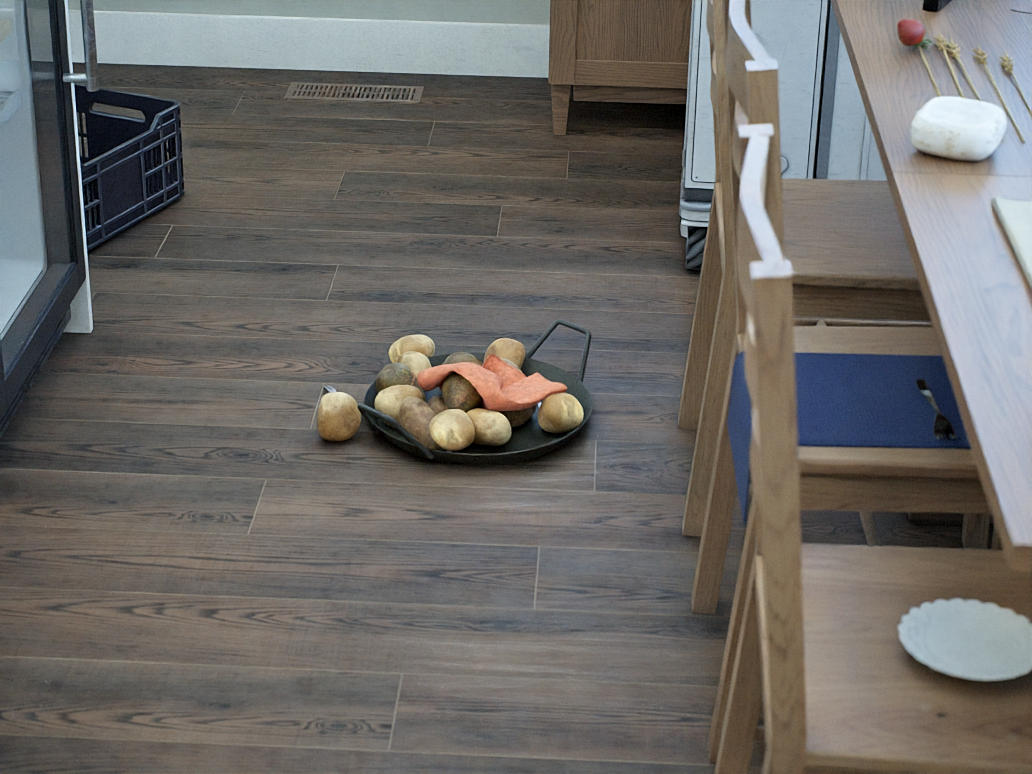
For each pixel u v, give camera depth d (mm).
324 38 5386
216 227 4427
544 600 3113
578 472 3476
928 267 2320
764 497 1899
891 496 2586
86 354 3851
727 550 3255
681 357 3888
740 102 2460
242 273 4207
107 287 4130
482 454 3455
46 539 3246
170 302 4071
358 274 4213
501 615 3074
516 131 5019
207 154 4833
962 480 2575
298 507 3352
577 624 3055
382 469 3472
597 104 5214
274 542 3251
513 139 4966
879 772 2022
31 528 3276
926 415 2666
